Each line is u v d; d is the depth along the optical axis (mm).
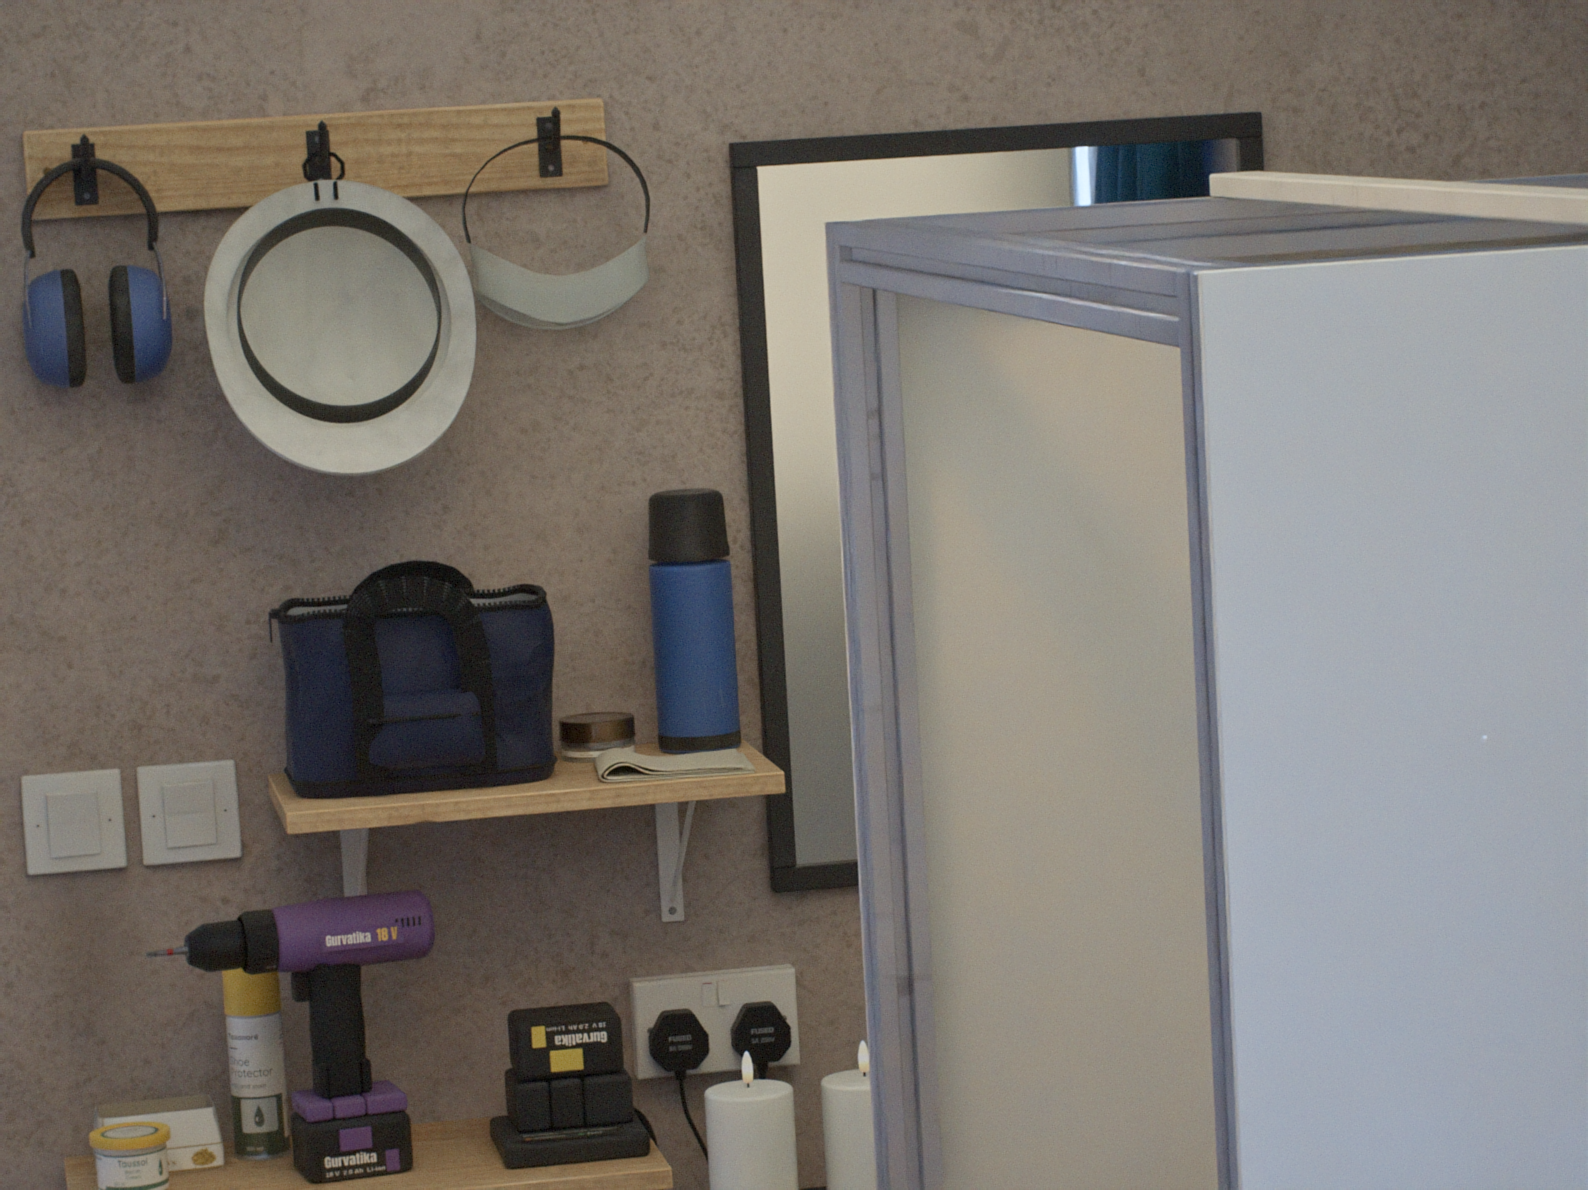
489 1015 4200
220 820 4128
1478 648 2374
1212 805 2389
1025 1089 3348
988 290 2780
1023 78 4194
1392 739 2371
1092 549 3314
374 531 4134
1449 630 2370
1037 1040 3346
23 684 4094
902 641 3254
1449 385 2356
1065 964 3343
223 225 4081
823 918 4245
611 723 4097
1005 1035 3341
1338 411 2347
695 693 4104
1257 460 2341
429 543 4144
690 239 4156
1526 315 2360
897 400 3234
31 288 4003
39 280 4004
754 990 4208
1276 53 4233
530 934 4199
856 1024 4262
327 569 4130
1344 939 2378
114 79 4051
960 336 3279
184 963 4146
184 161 4053
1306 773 2364
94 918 4127
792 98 4158
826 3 4155
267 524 4117
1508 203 2694
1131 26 4206
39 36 4036
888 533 3245
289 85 4078
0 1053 4125
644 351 4160
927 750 3307
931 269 2970
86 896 4124
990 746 3315
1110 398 3304
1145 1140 3369
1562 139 4290
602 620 4179
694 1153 4248
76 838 4102
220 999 4155
